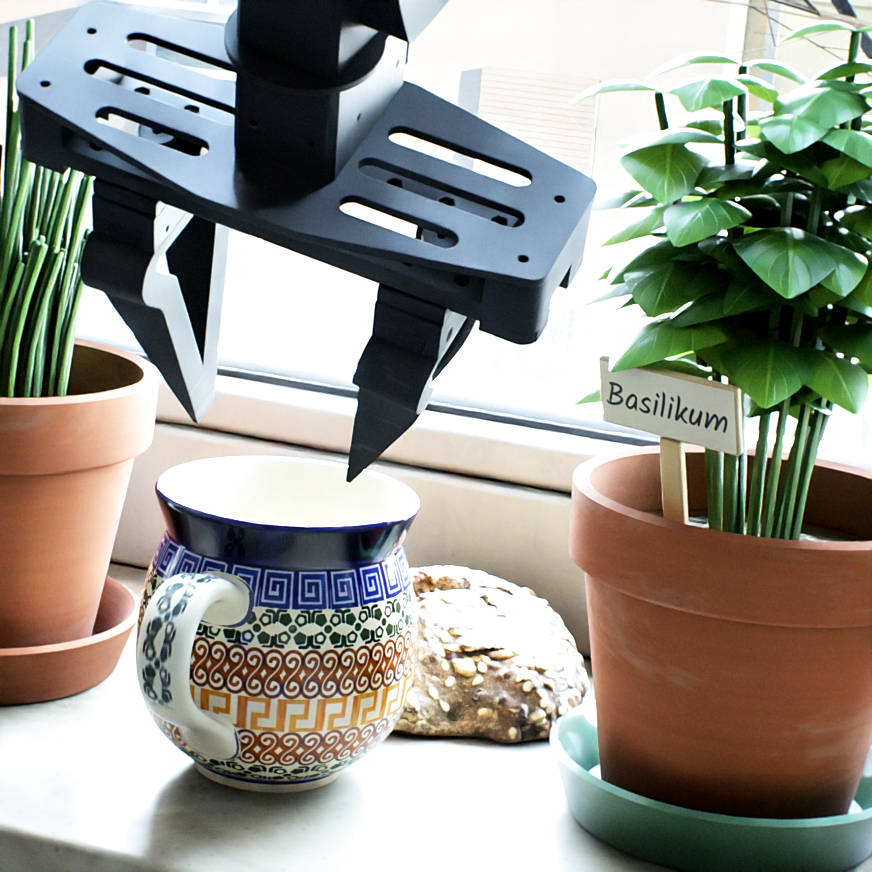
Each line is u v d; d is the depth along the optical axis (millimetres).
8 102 813
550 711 818
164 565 743
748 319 717
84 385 879
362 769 782
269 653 722
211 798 747
